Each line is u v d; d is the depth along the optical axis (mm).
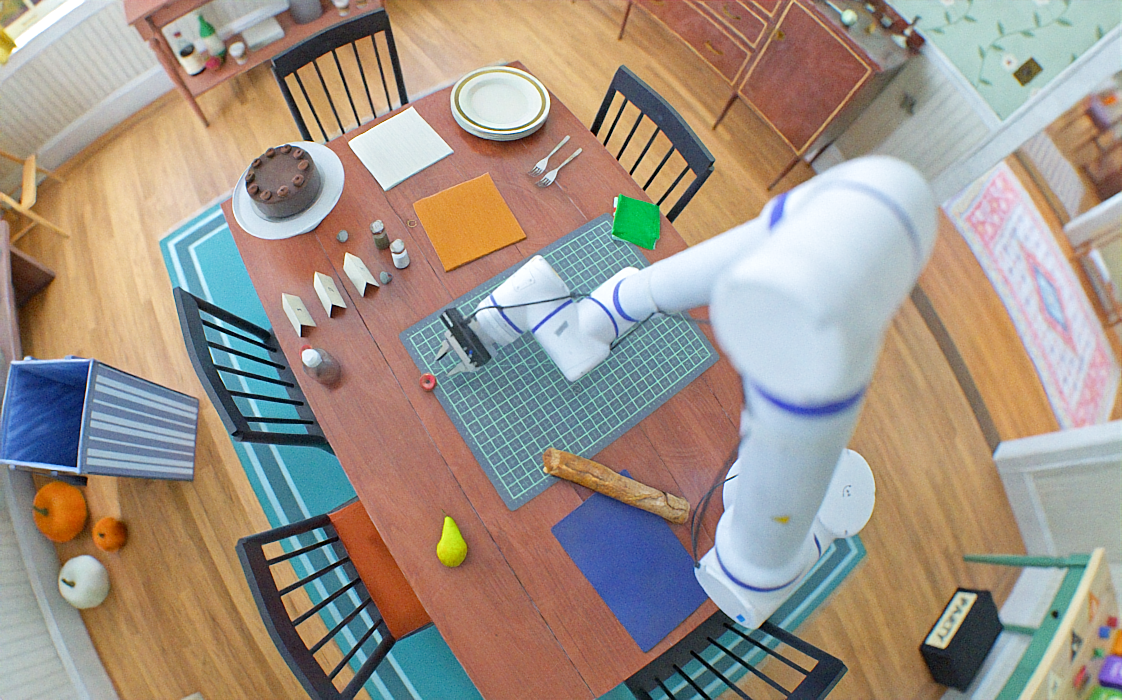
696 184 1060
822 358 254
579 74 2176
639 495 865
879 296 242
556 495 917
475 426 954
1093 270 1827
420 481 929
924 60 1162
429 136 1153
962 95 1089
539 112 1121
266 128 2114
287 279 1054
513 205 1095
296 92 2178
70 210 2042
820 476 380
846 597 1466
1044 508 1286
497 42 2250
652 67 2203
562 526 896
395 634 1095
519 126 1108
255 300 1848
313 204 979
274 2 2167
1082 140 2393
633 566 870
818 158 1970
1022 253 1907
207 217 1970
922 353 1742
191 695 1415
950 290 1836
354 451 947
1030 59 753
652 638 827
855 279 240
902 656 1359
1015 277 1854
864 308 238
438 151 1138
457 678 1455
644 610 844
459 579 875
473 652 834
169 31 1946
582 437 944
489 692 810
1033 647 778
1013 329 1767
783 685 1386
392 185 1113
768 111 1677
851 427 338
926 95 1243
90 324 1849
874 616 1429
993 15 794
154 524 1609
